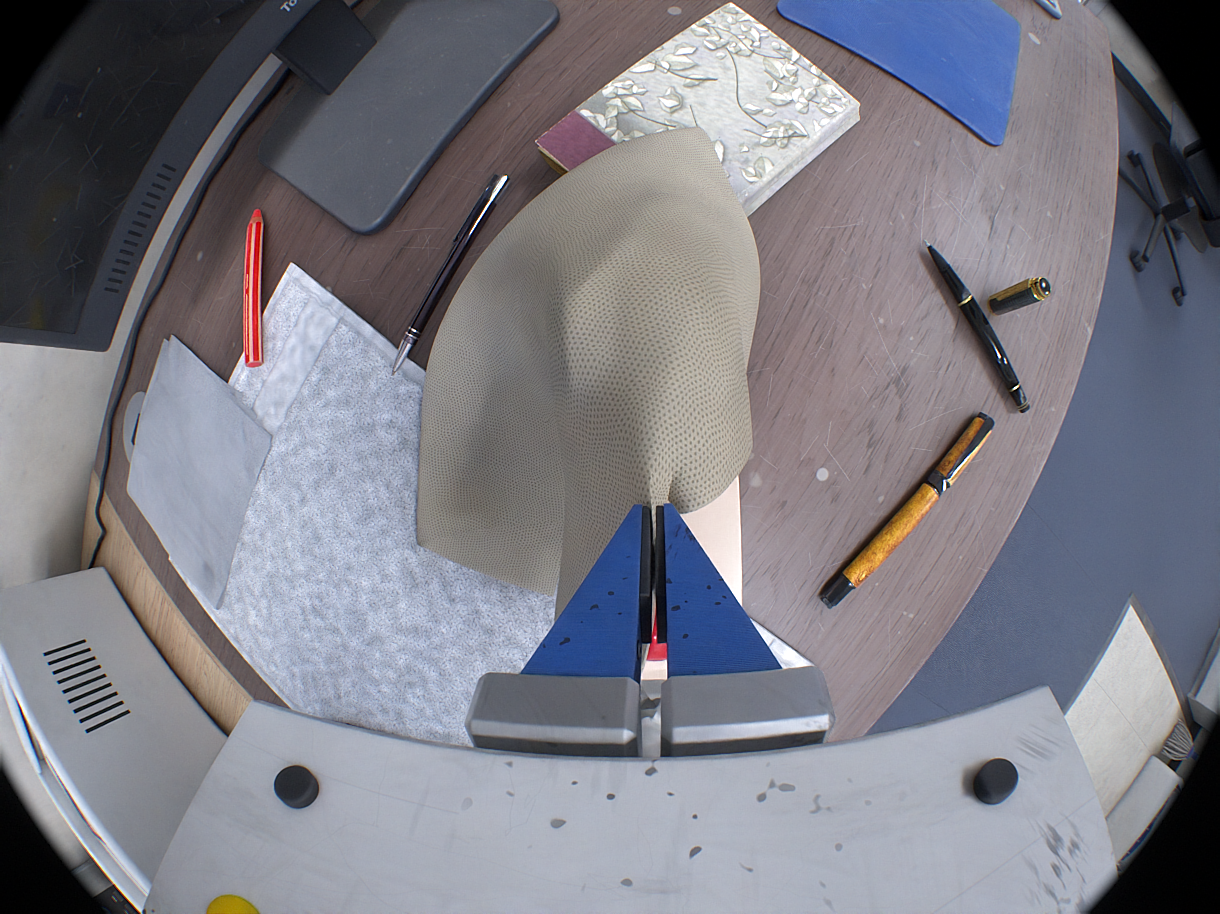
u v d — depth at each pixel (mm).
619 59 273
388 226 298
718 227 189
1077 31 191
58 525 363
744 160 247
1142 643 787
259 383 311
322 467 304
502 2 269
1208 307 676
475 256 290
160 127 153
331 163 289
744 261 210
